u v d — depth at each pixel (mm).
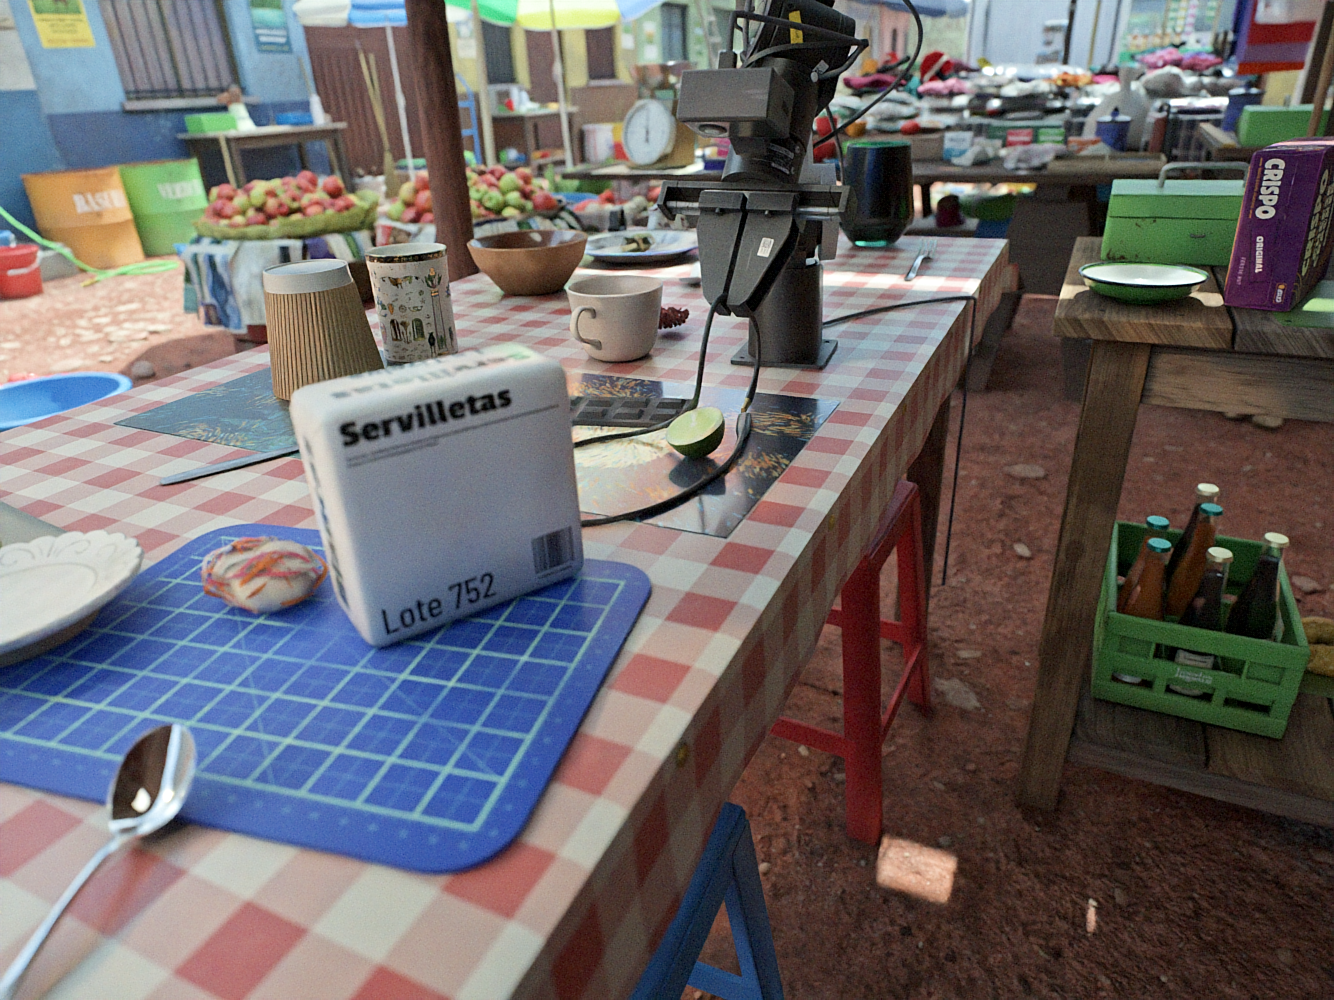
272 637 441
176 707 393
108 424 753
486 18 5414
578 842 318
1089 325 943
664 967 598
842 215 612
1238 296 946
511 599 464
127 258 5821
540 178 10053
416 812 330
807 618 541
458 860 309
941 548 1978
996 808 1279
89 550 491
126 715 390
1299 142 957
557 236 1208
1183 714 1192
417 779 346
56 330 4251
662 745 364
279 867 313
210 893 304
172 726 346
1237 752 1142
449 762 354
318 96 7790
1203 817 1249
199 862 317
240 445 692
